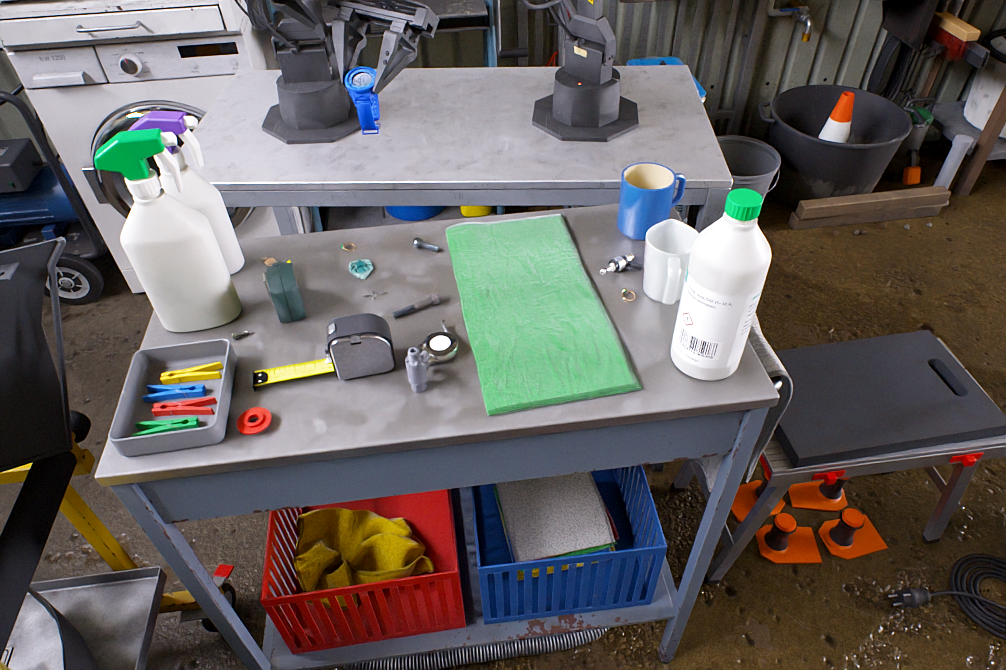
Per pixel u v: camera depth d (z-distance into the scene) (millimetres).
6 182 2069
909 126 2410
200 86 1869
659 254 1042
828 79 2684
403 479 875
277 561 1217
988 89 2532
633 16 2418
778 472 1240
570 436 858
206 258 877
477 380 866
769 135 2836
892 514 1667
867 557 1588
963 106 2783
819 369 1370
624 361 875
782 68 2629
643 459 914
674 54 2460
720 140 2494
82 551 1647
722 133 2789
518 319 936
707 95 2664
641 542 1397
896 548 1603
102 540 1194
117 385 2035
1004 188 2671
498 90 1440
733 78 2629
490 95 1424
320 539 1395
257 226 2195
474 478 894
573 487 1384
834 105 2693
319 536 1400
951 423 1265
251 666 1182
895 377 1350
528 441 854
